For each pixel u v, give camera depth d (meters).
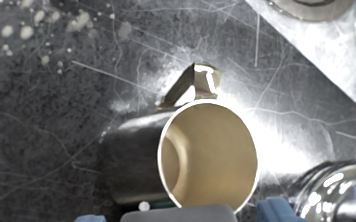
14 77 0.361
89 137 0.383
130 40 0.412
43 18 0.378
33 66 0.369
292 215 0.167
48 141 0.367
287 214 0.168
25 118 0.361
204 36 0.450
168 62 0.428
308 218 0.453
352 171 0.486
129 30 0.413
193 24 0.446
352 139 0.527
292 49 0.502
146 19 0.423
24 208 0.352
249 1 0.682
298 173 0.483
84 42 0.392
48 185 0.363
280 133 0.479
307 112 0.501
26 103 0.363
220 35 0.460
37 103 0.367
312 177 0.490
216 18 0.460
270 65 0.485
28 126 0.362
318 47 0.736
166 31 0.431
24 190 0.354
